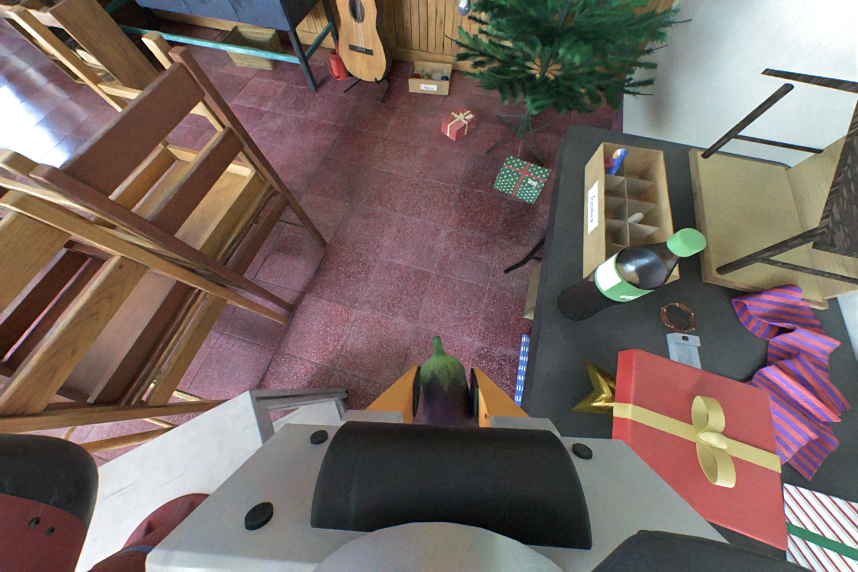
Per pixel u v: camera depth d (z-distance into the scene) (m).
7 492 0.185
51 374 0.527
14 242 0.445
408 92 1.882
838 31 0.629
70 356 0.548
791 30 0.742
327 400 0.935
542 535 0.057
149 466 0.474
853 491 0.390
